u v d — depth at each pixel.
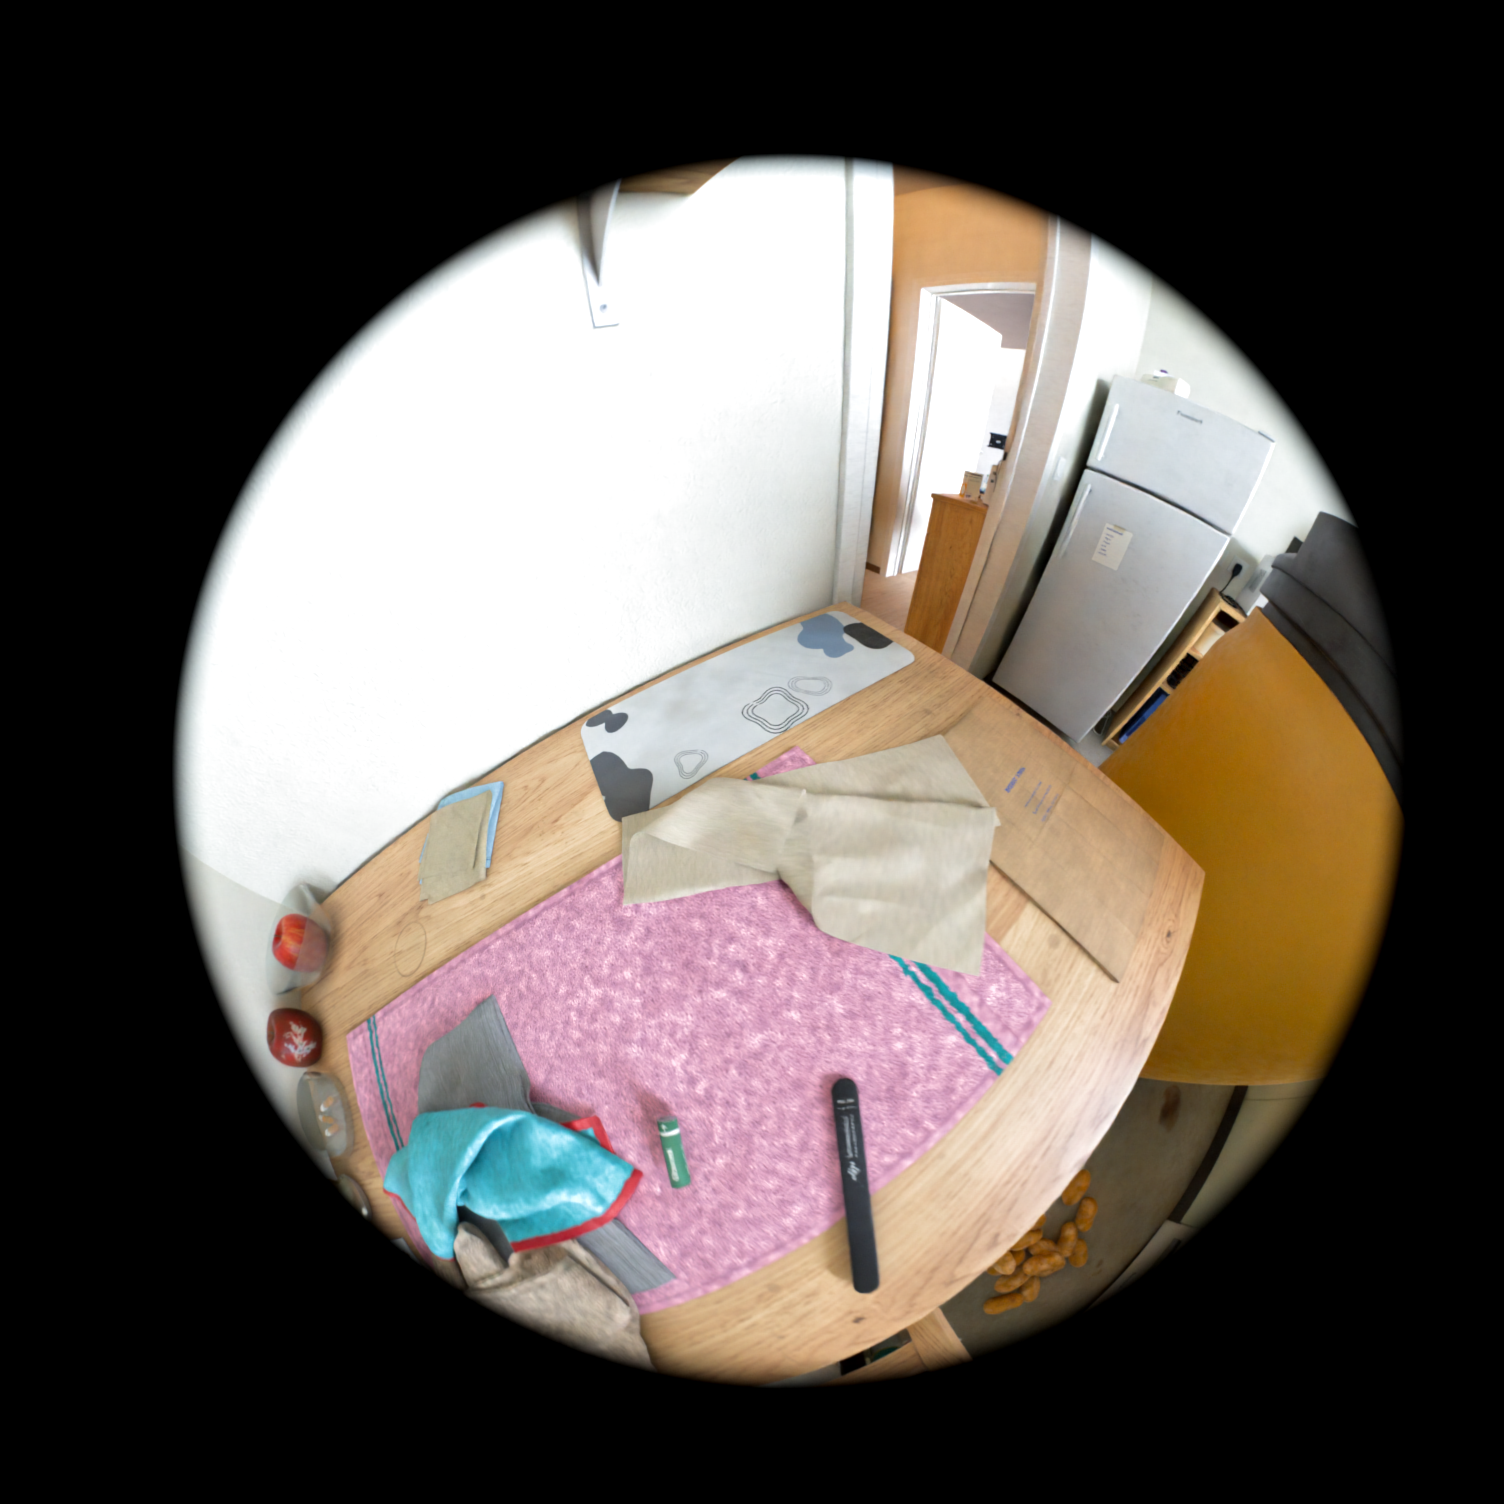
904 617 1.950
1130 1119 0.438
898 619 1.931
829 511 0.421
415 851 0.270
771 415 0.273
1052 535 0.967
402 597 0.178
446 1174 0.071
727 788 0.294
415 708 0.243
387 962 0.190
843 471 0.372
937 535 1.120
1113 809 0.284
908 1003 0.201
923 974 0.213
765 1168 0.136
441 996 0.182
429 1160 0.076
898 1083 0.168
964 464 1.839
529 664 0.315
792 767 0.328
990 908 0.242
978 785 0.310
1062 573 0.949
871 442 0.350
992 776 0.316
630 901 0.243
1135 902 0.222
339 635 0.146
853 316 0.195
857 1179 0.127
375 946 0.197
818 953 0.227
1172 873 0.236
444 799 0.312
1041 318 0.297
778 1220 0.112
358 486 0.093
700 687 0.410
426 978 0.188
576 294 0.091
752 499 0.346
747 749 0.347
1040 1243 0.262
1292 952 0.125
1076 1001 0.186
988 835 0.271
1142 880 0.234
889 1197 0.121
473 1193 0.070
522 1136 0.116
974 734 0.351
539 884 0.259
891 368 1.214
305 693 0.138
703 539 0.350
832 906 0.246
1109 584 0.822
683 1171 0.126
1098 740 1.322
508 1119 0.117
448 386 0.093
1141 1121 0.420
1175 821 0.352
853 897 0.250
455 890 0.246
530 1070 0.162
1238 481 0.284
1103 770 0.639
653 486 0.271
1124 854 0.253
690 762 0.338
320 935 0.168
